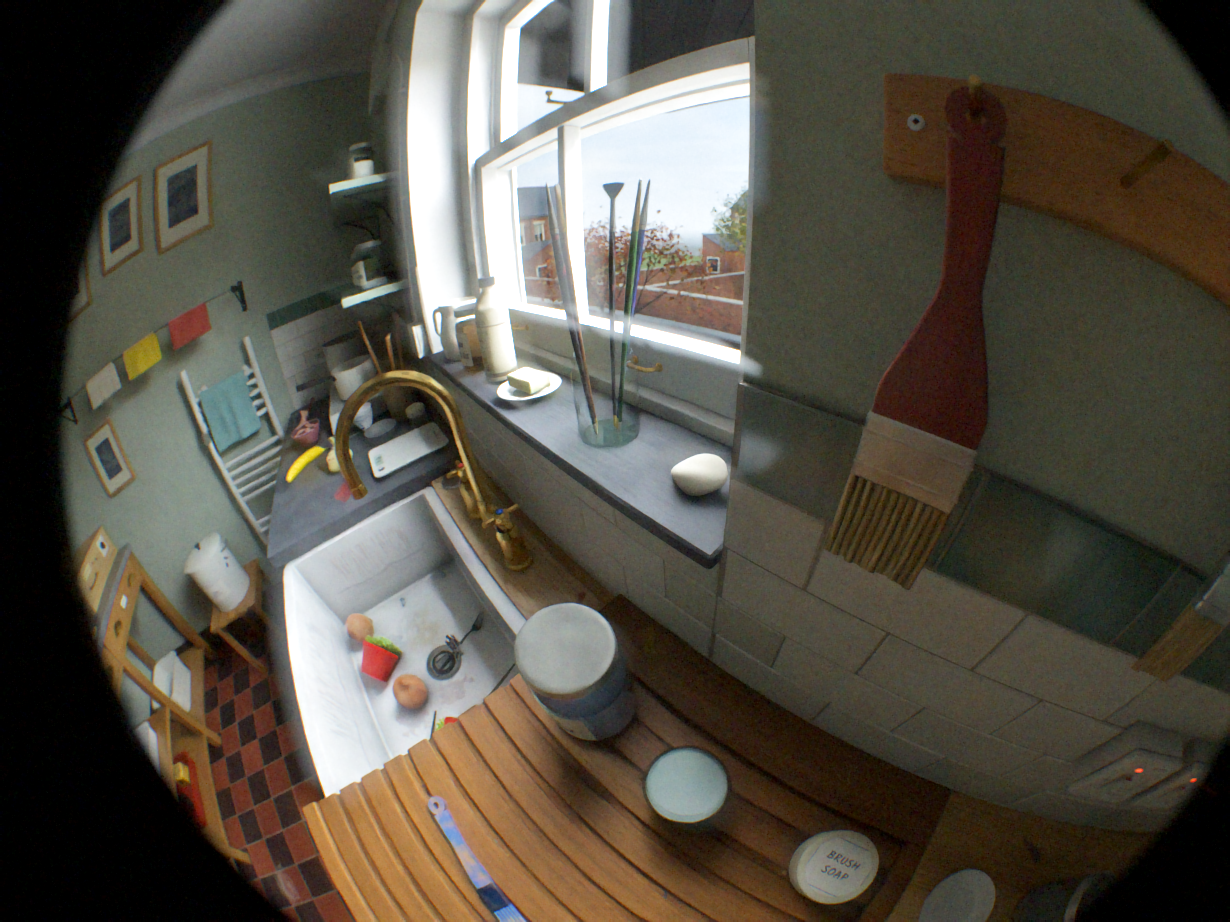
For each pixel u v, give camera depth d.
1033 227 0.096
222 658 0.615
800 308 0.192
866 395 0.186
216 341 0.641
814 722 0.332
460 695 0.538
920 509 0.138
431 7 0.343
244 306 0.716
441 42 0.439
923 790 0.229
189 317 0.452
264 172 0.564
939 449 0.124
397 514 0.691
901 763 0.261
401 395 0.910
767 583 0.288
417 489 0.734
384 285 0.736
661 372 0.516
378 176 0.573
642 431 0.479
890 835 0.198
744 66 0.262
